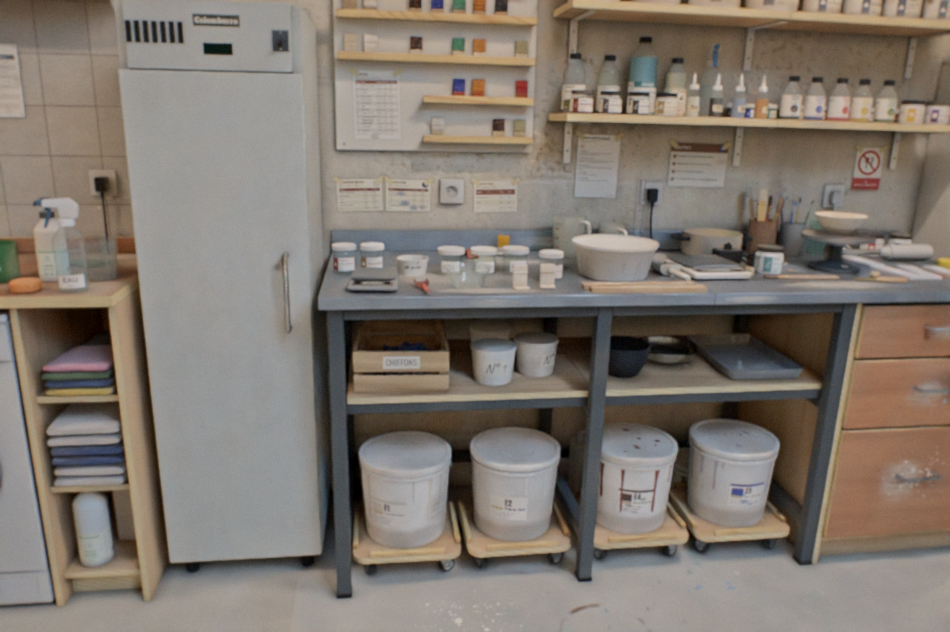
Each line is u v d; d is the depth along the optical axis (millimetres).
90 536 1976
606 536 2202
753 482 2215
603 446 2224
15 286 1728
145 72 1716
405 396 1950
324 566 2183
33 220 2222
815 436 2154
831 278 2130
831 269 2228
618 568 2209
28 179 2188
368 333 2284
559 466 2729
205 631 1893
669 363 2260
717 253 2285
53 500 1920
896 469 2172
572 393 2017
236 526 2070
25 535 1898
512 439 2257
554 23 2292
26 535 1899
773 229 2448
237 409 1975
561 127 2386
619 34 2328
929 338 2062
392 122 2286
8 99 2117
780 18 2150
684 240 2359
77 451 1871
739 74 2422
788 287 2008
